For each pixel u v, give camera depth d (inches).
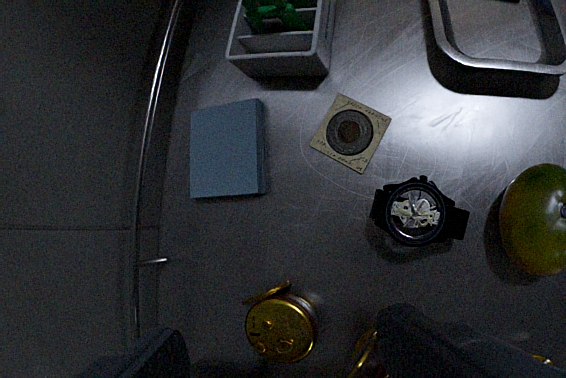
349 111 10.47
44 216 9.72
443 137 9.52
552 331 7.53
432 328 2.90
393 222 8.16
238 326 11.17
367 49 10.54
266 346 9.79
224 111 11.38
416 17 10.04
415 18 10.05
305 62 9.85
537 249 6.36
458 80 9.46
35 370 8.14
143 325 15.16
